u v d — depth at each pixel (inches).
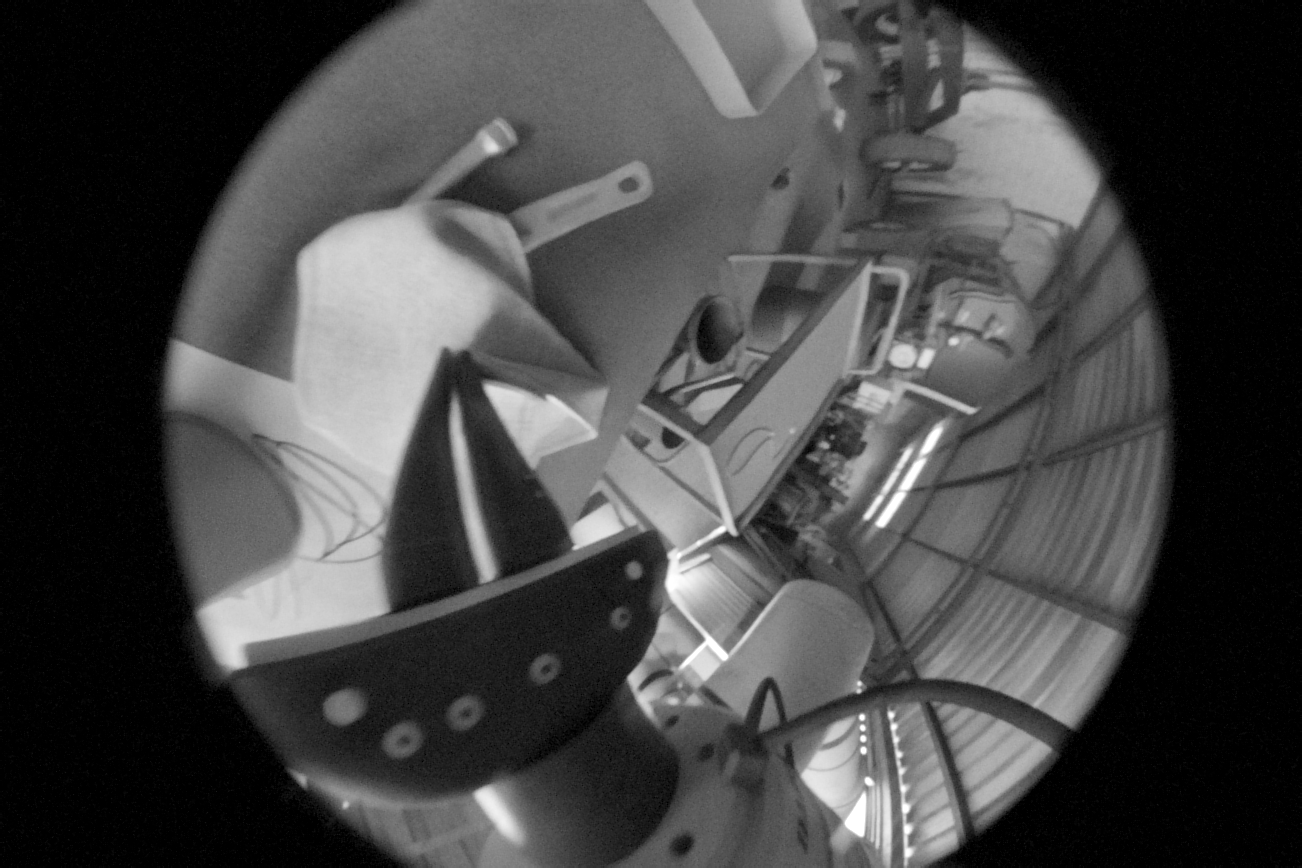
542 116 3.41
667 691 20.28
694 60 3.83
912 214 99.80
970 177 65.67
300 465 2.98
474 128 2.79
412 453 2.05
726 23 3.26
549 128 3.68
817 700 4.13
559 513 2.88
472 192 3.58
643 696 20.01
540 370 5.48
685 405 48.02
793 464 170.68
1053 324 62.50
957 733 25.36
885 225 74.03
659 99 4.51
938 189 88.44
